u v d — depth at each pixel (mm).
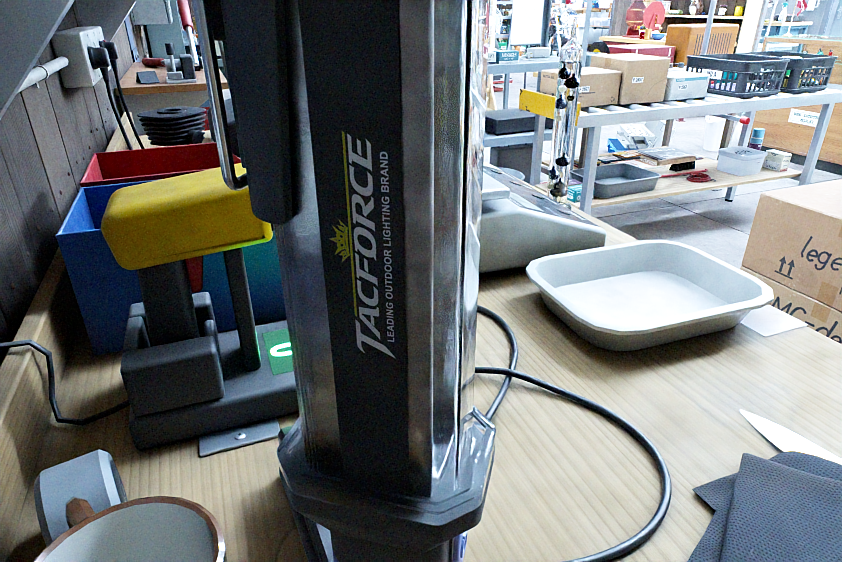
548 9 3314
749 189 3914
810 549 324
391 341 134
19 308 569
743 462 377
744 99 2874
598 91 2601
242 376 456
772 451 416
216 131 121
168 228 380
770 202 1734
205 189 386
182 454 419
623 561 336
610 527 358
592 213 3509
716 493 376
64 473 318
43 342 472
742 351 534
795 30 8024
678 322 507
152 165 778
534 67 2996
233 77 115
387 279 126
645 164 3710
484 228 633
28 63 484
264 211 123
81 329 582
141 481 396
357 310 132
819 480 363
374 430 148
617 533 354
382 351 136
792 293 1717
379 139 112
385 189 117
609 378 498
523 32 5437
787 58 2896
